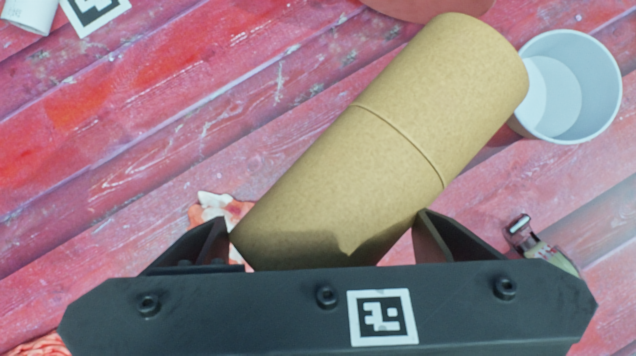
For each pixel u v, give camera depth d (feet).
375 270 0.343
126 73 1.696
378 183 0.522
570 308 0.312
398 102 0.541
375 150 0.527
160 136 1.686
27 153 1.684
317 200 0.522
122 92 1.693
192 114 1.689
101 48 1.700
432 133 0.532
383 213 0.527
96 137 1.686
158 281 0.341
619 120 1.686
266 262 0.512
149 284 0.339
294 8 1.704
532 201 1.674
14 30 1.703
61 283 1.665
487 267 0.341
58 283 1.665
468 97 0.538
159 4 1.706
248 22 1.702
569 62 1.648
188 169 1.681
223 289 0.334
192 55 1.698
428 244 0.506
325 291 0.321
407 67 0.561
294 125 1.687
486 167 1.679
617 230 1.669
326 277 0.339
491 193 1.676
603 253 1.666
